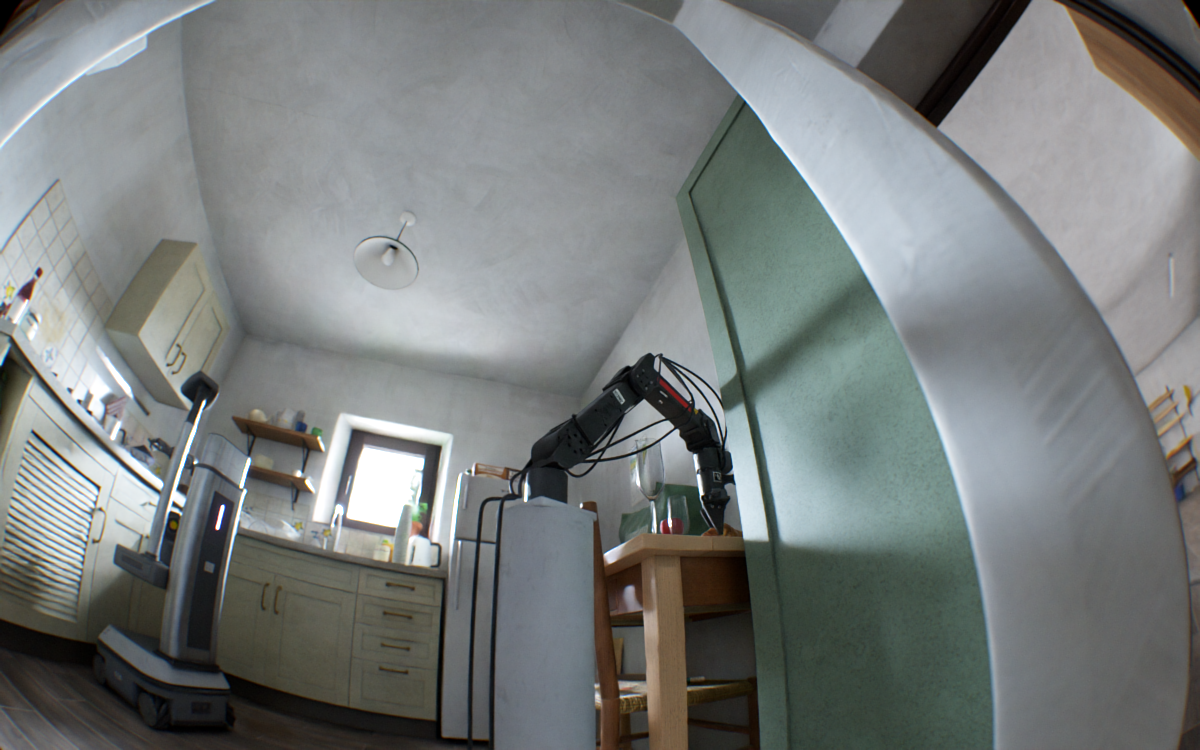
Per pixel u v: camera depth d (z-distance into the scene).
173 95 1.005
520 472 0.669
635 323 2.701
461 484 2.231
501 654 0.448
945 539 0.387
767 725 0.543
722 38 0.669
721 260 1.030
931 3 0.746
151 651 0.638
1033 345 0.176
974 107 1.297
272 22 0.993
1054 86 0.963
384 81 1.399
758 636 0.640
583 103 1.581
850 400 0.588
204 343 1.773
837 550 0.549
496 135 1.692
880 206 0.314
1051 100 1.043
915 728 0.320
